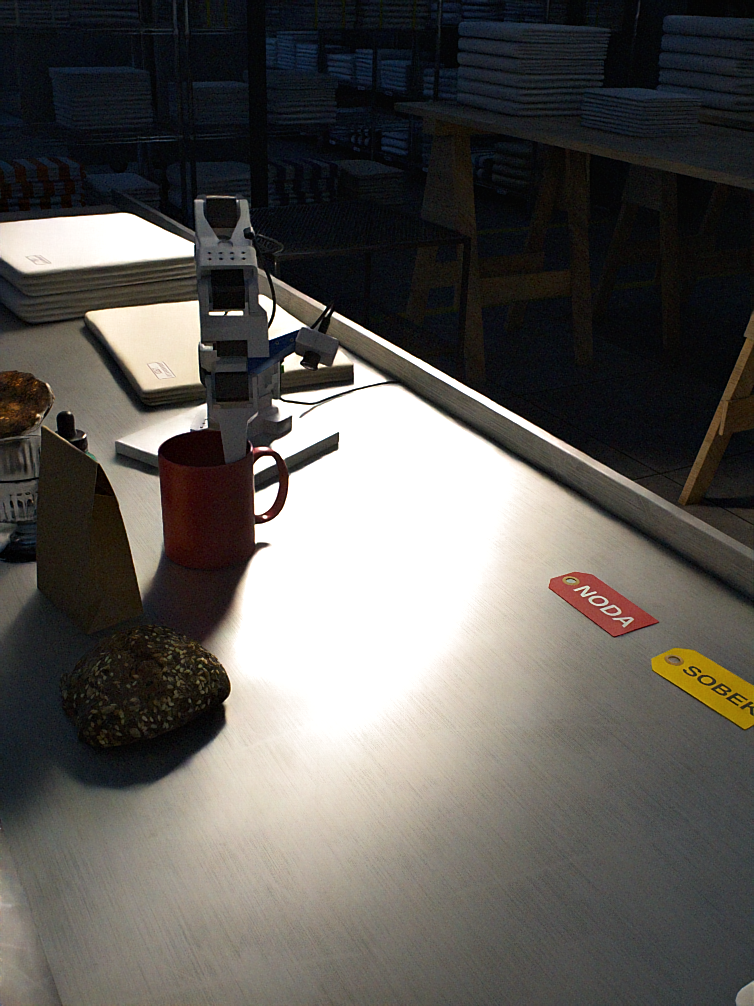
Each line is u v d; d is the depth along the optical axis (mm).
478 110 2967
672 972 543
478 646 808
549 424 2878
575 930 566
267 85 4593
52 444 805
